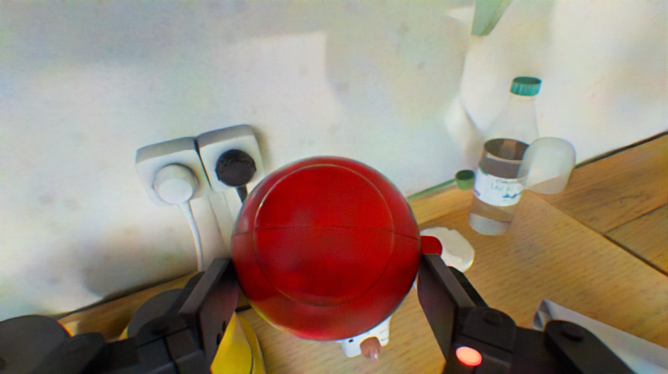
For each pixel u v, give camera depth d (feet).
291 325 0.367
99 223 1.304
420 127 1.707
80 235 1.299
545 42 1.743
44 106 1.040
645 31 2.024
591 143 2.457
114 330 1.478
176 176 1.130
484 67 1.667
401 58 1.453
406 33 1.400
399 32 1.385
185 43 1.102
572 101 2.100
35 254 1.269
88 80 1.050
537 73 1.841
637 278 1.555
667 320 1.380
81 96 1.065
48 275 1.333
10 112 1.015
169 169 1.140
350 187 0.338
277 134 1.408
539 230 1.853
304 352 1.379
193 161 1.202
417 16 1.380
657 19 2.009
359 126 1.553
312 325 0.358
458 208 2.036
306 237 0.316
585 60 1.944
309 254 0.313
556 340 0.273
